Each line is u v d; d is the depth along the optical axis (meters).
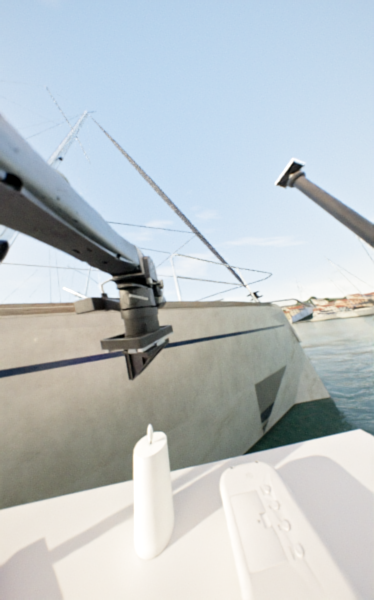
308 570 0.103
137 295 0.194
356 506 0.157
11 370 0.386
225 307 0.911
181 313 0.706
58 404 0.417
